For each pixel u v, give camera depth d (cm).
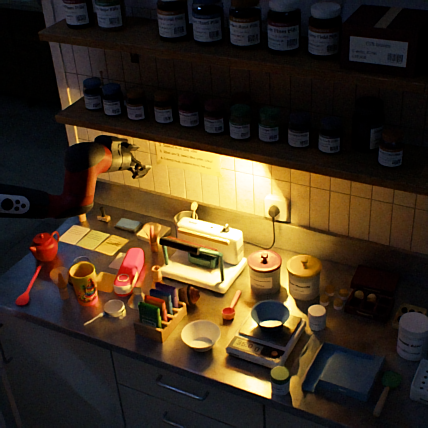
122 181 276.3
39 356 247.5
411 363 204.8
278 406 197.3
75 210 196.7
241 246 239.7
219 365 209.0
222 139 220.5
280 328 213.9
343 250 240.6
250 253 252.5
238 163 244.9
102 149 199.6
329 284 235.8
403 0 189.9
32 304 237.3
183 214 259.6
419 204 220.0
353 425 188.1
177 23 207.5
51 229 429.9
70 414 258.5
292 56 196.2
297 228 245.0
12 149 518.5
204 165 252.4
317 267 226.6
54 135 532.5
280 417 202.6
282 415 201.8
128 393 233.2
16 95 598.0
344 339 214.5
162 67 238.7
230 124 217.0
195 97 223.4
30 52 543.7
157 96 226.0
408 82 177.8
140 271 248.1
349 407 193.1
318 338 215.5
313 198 237.7
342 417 190.5
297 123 207.2
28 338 244.7
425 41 182.0
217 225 241.5
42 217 194.8
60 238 267.5
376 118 204.6
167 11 205.5
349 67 185.7
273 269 227.3
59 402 257.7
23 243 419.8
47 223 435.9
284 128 223.8
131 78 247.5
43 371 251.6
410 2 189.3
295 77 217.2
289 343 209.6
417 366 203.7
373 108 199.5
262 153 211.6
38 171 489.3
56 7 246.6
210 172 252.8
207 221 263.3
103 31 223.0
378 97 207.9
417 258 228.2
